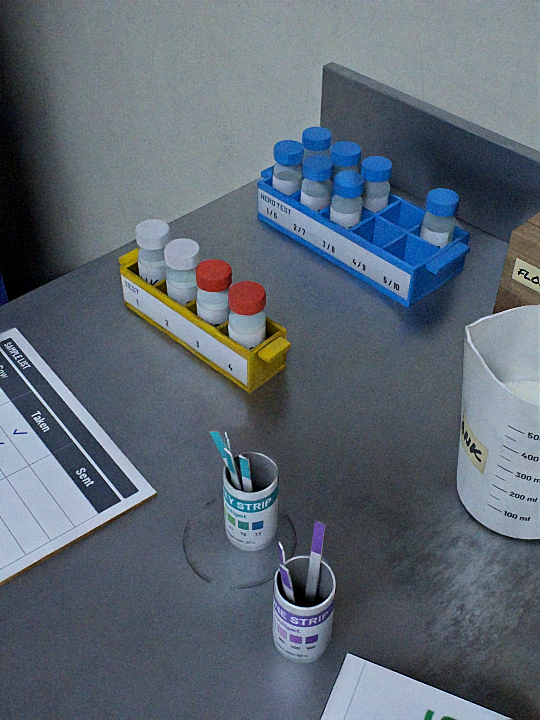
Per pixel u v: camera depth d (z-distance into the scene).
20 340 0.680
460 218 0.817
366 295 0.733
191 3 0.981
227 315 0.648
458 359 0.676
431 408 0.636
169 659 0.490
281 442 0.610
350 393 0.647
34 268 1.723
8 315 0.708
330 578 0.468
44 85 1.328
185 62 1.041
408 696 0.423
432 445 0.610
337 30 0.840
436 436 0.616
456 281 0.748
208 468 0.592
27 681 0.480
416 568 0.536
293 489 0.580
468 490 0.555
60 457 0.593
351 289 0.738
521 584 0.528
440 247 0.726
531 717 0.468
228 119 1.033
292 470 0.592
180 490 0.578
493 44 0.722
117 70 1.159
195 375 0.659
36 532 0.547
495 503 0.536
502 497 0.529
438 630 0.505
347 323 0.706
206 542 0.548
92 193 1.383
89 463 0.589
